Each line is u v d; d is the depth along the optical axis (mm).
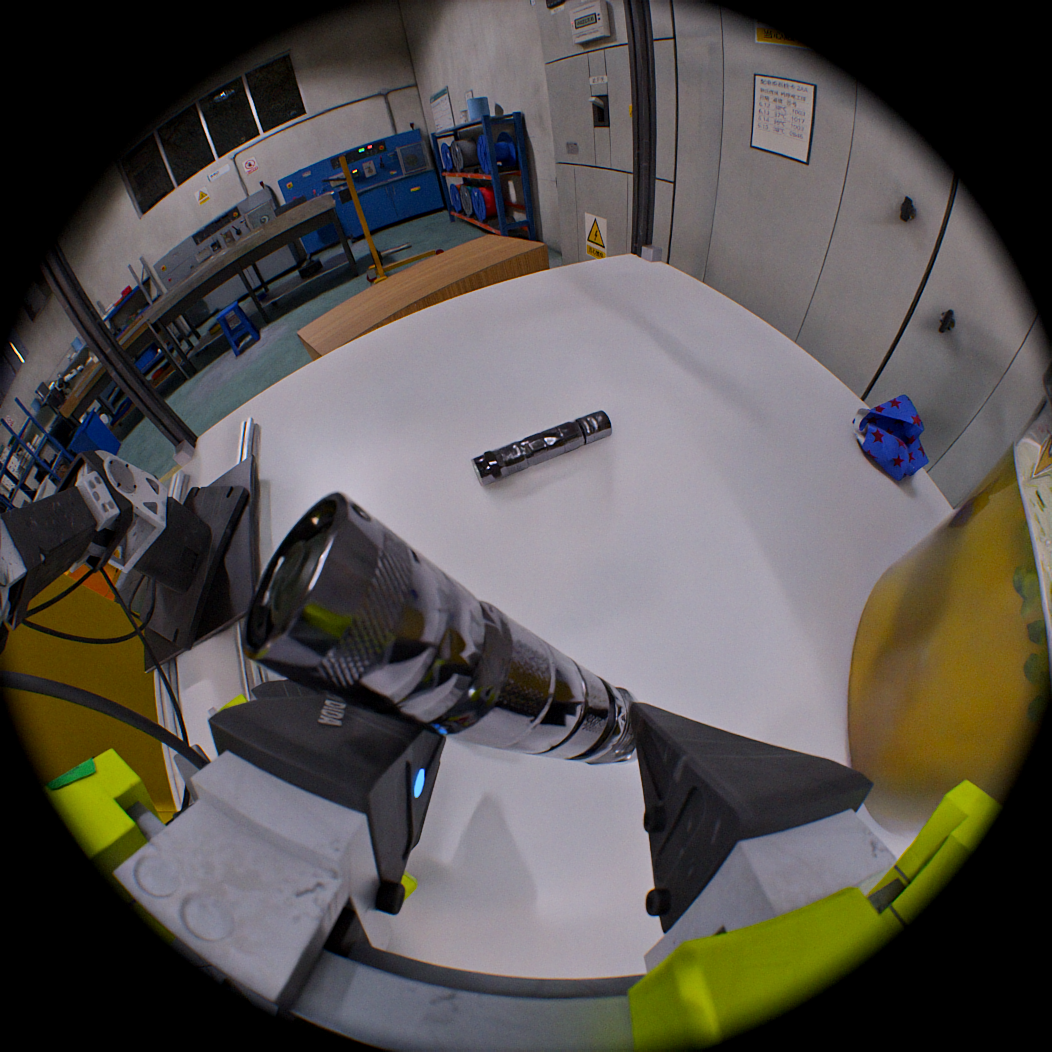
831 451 294
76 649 442
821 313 539
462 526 295
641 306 446
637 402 346
